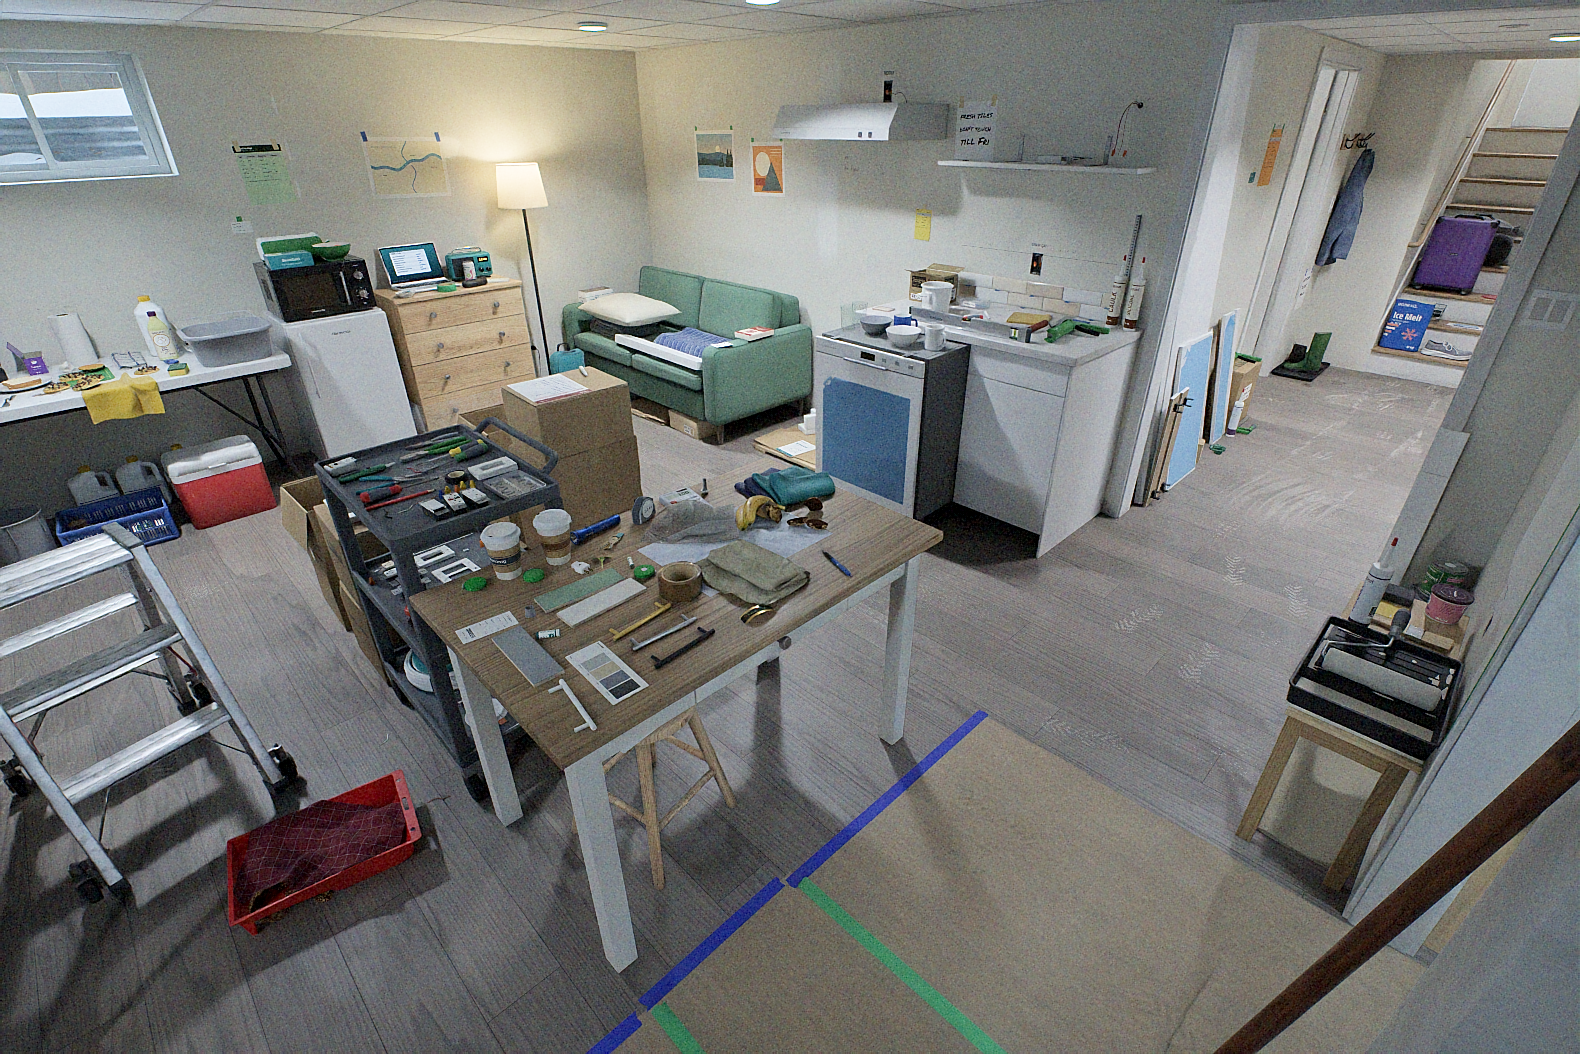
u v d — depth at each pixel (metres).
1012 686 2.526
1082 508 3.443
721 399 4.223
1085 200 3.190
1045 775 2.179
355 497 1.925
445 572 2.251
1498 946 0.556
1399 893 0.632
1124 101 2.948
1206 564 3.213
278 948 1.721
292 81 3.715
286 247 3.721
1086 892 1.846
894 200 3.880
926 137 3.446
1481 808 1.482
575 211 5.014
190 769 2.204
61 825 2.022
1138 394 3.304
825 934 1.755
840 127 3.429
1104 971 1.671
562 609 1.650
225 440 3.628
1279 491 3.843
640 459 4.234
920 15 3.294
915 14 3.281
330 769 2.207
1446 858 0.593
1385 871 1.663
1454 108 4.825
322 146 3.899
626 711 1.364
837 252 4.276
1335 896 1.827
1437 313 5.532
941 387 3.098
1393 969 1.662
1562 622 1.292
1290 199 5.047
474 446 2.148
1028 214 3.393
